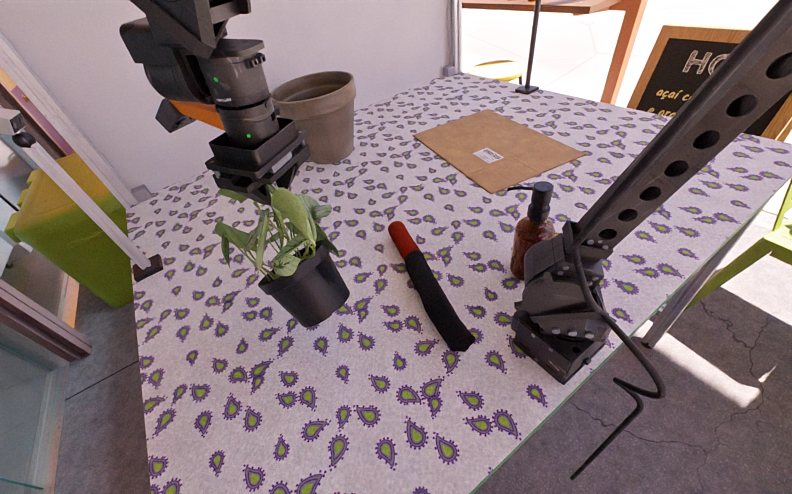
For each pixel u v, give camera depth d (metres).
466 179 0.863
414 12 1.263
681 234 0.624
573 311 0.381
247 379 0.540
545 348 0.449
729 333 1.324
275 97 0.963
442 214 0.773
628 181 0.263
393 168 0.959
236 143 0.357
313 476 0.426
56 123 0.842
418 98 1.329
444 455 0.421
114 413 1.469
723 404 1.152
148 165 1.031
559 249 0.370
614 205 0.311
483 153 0.937
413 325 0.567
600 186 0.762
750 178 0.707
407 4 1.233
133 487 1.240
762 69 0.216
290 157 0.396
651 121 0.935
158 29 0.276
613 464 1.077
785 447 1.044
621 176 0.316
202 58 0.300
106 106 0.908
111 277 1.842
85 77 0.857
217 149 0.354
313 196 0.914
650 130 0.902
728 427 1.103
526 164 0.865
